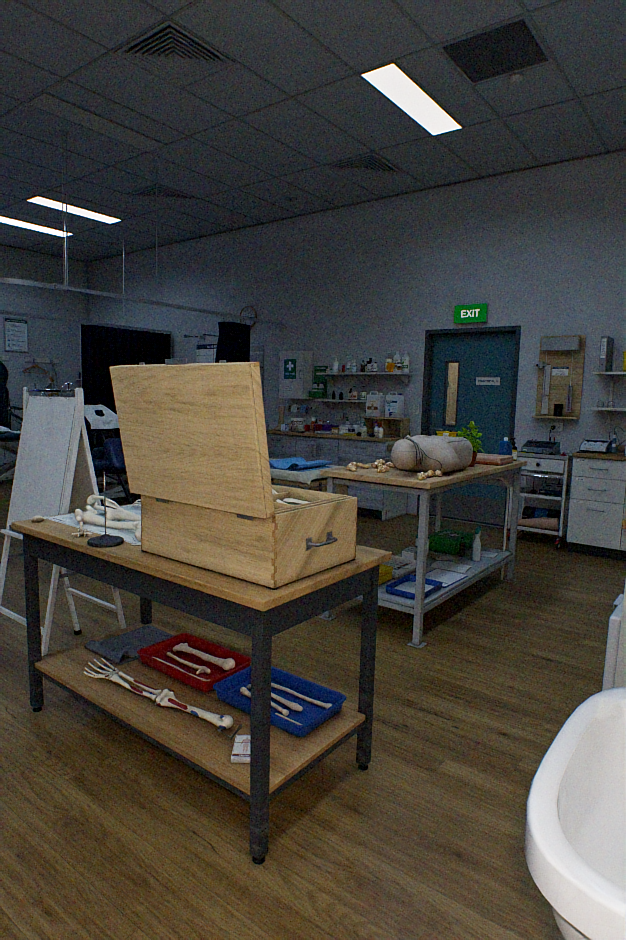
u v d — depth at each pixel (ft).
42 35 12.119
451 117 15.342
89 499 8.205
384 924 4.751
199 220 25.306
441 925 4.750
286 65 13.150
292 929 4.685
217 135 16.875
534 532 19.383
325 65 13.110
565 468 17.108
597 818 2.652
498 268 19.454
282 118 15.737
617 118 15.071
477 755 7.130
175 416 5.343
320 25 11.659
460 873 5.300
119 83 14.057
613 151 17.056
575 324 18.143
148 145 17.594
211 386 4.952
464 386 20.829
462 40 12.025
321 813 6.059
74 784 6.386
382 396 21.961
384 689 8.737
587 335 17.959
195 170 19.595
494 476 12.542
